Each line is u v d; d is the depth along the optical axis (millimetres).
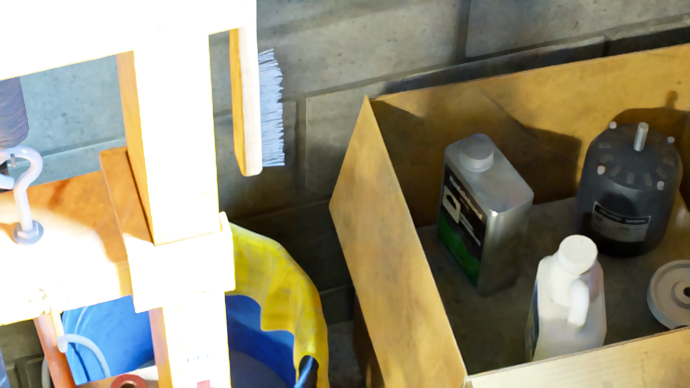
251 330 2031
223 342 1165
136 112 970
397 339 1771
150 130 962
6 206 1082
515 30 1892
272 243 1887
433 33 1849
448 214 1909
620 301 1924
